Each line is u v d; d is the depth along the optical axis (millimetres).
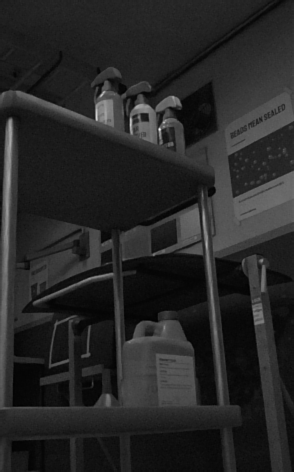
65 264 4149
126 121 3889
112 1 2905
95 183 1249
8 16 2959
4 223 902
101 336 3375
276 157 2789
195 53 3345
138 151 1132
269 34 2987
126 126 3877
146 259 2020
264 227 2766
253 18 3055
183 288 2410
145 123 1243
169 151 1198
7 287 864
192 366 1110
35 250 4551
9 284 867
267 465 2486
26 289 4544
